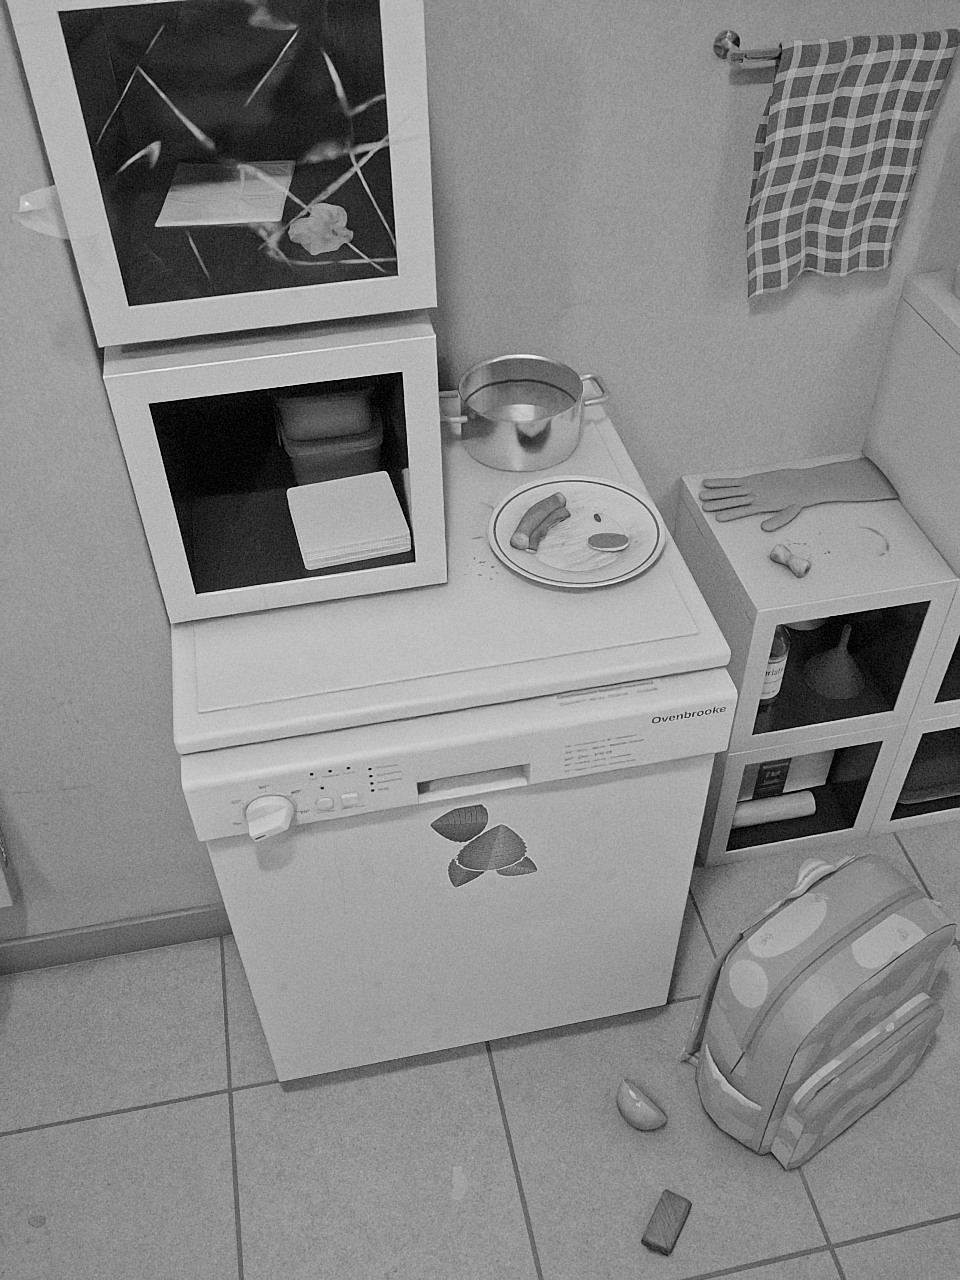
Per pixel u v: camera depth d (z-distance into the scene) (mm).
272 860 1311
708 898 2008
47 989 1906
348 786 1218
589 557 1349
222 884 1323
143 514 1163
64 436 1281
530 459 1465
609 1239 1609
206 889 1896
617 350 1671
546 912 1502
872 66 1391
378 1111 1749
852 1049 1556
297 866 1328
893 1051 1562
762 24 1394
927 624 1716
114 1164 1697
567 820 1372
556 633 1265
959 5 1424
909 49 1389
